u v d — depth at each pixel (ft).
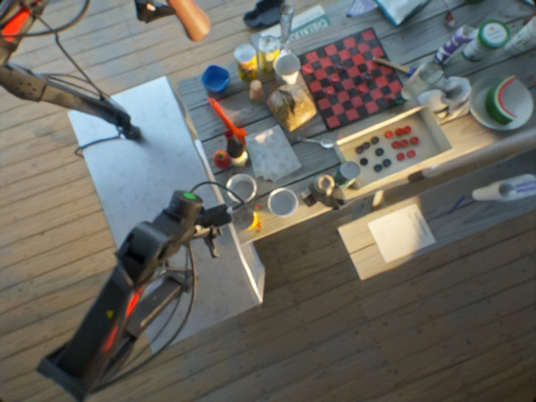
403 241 3.501
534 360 4.576
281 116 2.526
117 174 2.719
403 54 2.842
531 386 4.504
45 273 4.907
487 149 0.849
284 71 2.785
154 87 2.883
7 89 1.528
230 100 2.763
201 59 5.586
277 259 4.877
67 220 5.020
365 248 3.492
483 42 2.566
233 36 5.675
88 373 1.130
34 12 1.403
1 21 1.341
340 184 2.436
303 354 4.599
